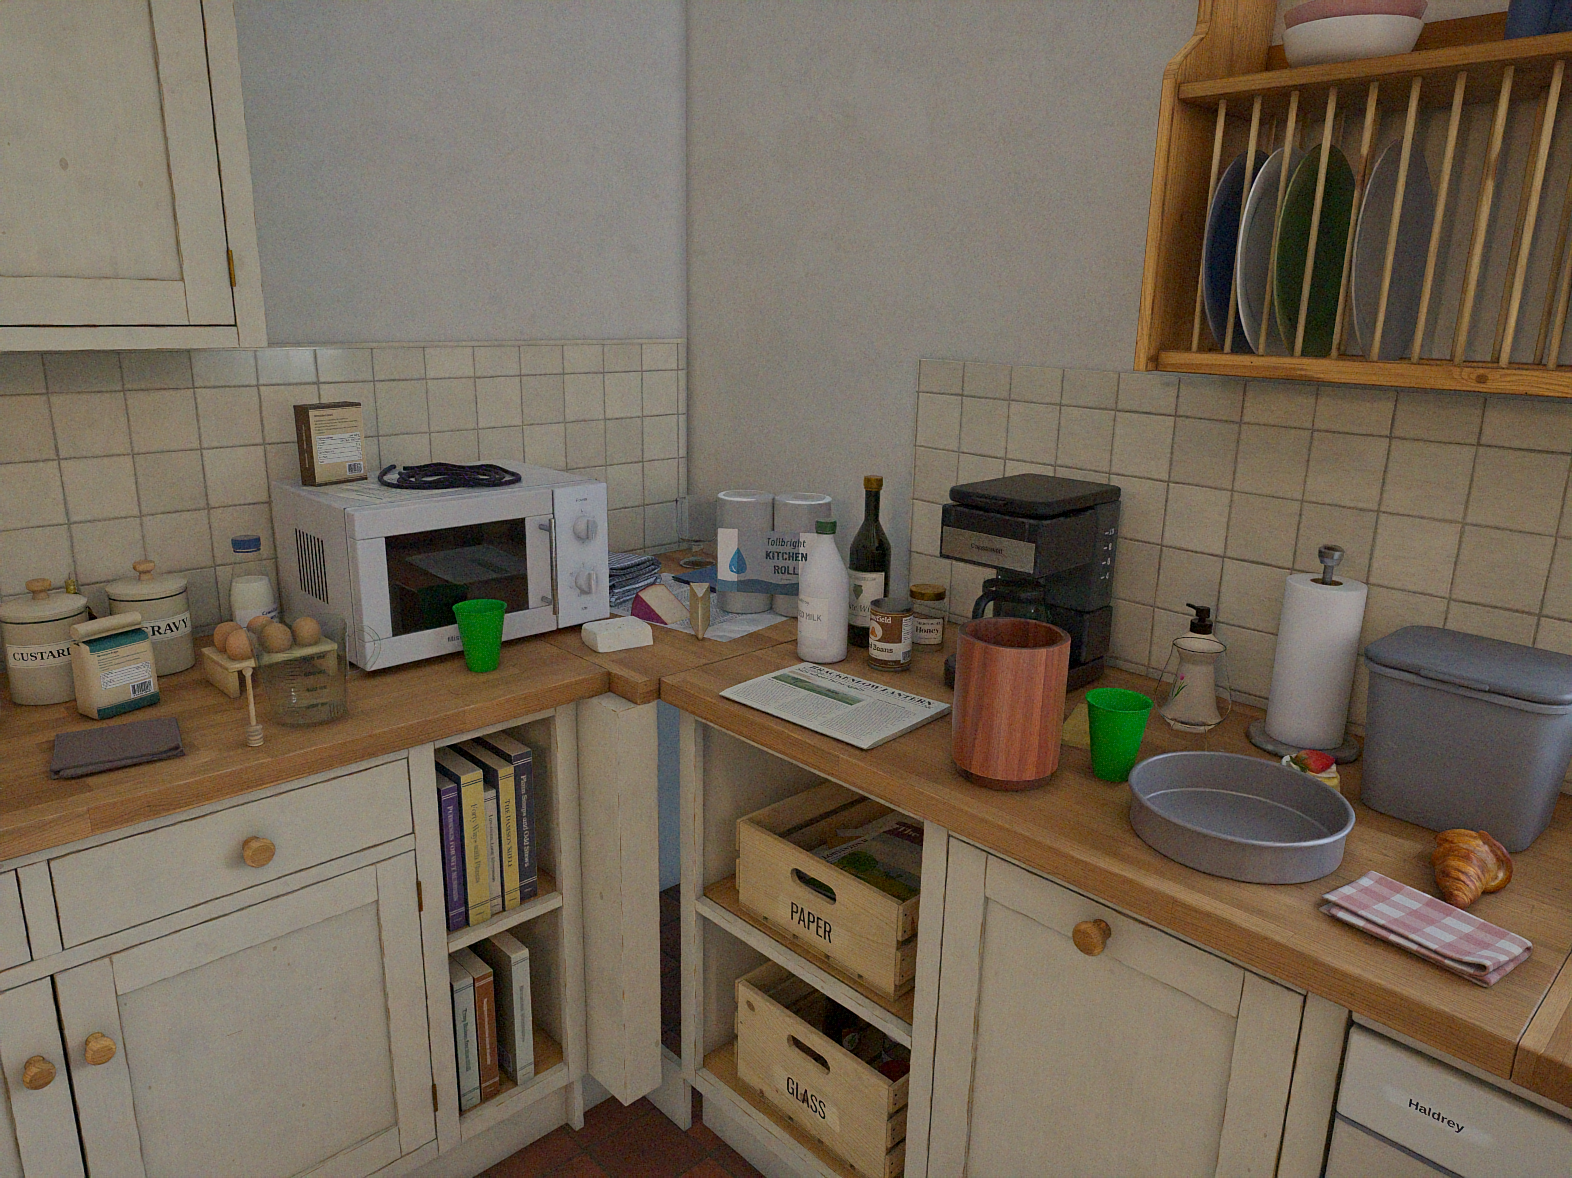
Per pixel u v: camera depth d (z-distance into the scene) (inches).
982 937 54.19
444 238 81.02
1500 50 43.25
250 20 69.30
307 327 75.46
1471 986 38.54
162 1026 55.88
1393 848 48.32
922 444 80.31
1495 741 47.15
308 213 74.02
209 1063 58.00
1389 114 55.19
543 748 72.58
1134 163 65.36
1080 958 50.23
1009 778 52.60
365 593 65.23
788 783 77.64
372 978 63.85
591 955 73.95
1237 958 42.43
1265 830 49.65
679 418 99.47
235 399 72.81
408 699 63.51
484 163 82.03
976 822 51.00
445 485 71.51
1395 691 49.87
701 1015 74.78
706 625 77.75
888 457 83.40
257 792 56.60
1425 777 49.70
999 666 51.31
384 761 61.29
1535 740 46.19
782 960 66.18
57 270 54.47
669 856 110.22
